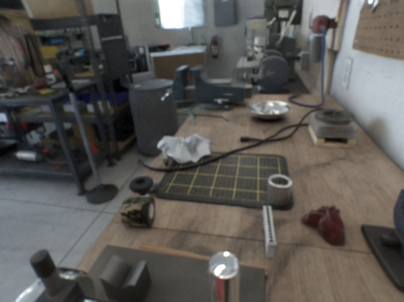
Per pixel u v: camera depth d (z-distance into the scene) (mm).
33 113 2582
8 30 2057
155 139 2467
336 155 632
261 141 714
